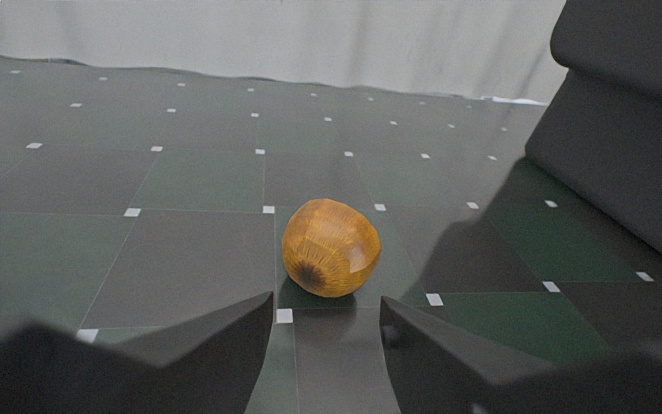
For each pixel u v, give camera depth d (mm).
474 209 281
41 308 152
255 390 137
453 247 235
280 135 344
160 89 400
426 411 62
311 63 504
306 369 148
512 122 507
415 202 276
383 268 207
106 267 176
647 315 208
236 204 238
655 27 231
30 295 157
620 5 252
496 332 180
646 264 253
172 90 403
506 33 537
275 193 256
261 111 390
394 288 195
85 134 286
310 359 152
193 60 468
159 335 57
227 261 192
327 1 456
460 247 236
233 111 378
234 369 68
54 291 160
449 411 54
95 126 301
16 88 341
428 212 267
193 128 327
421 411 64
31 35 408
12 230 187
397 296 190
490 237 251
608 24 262
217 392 61
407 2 475
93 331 147
